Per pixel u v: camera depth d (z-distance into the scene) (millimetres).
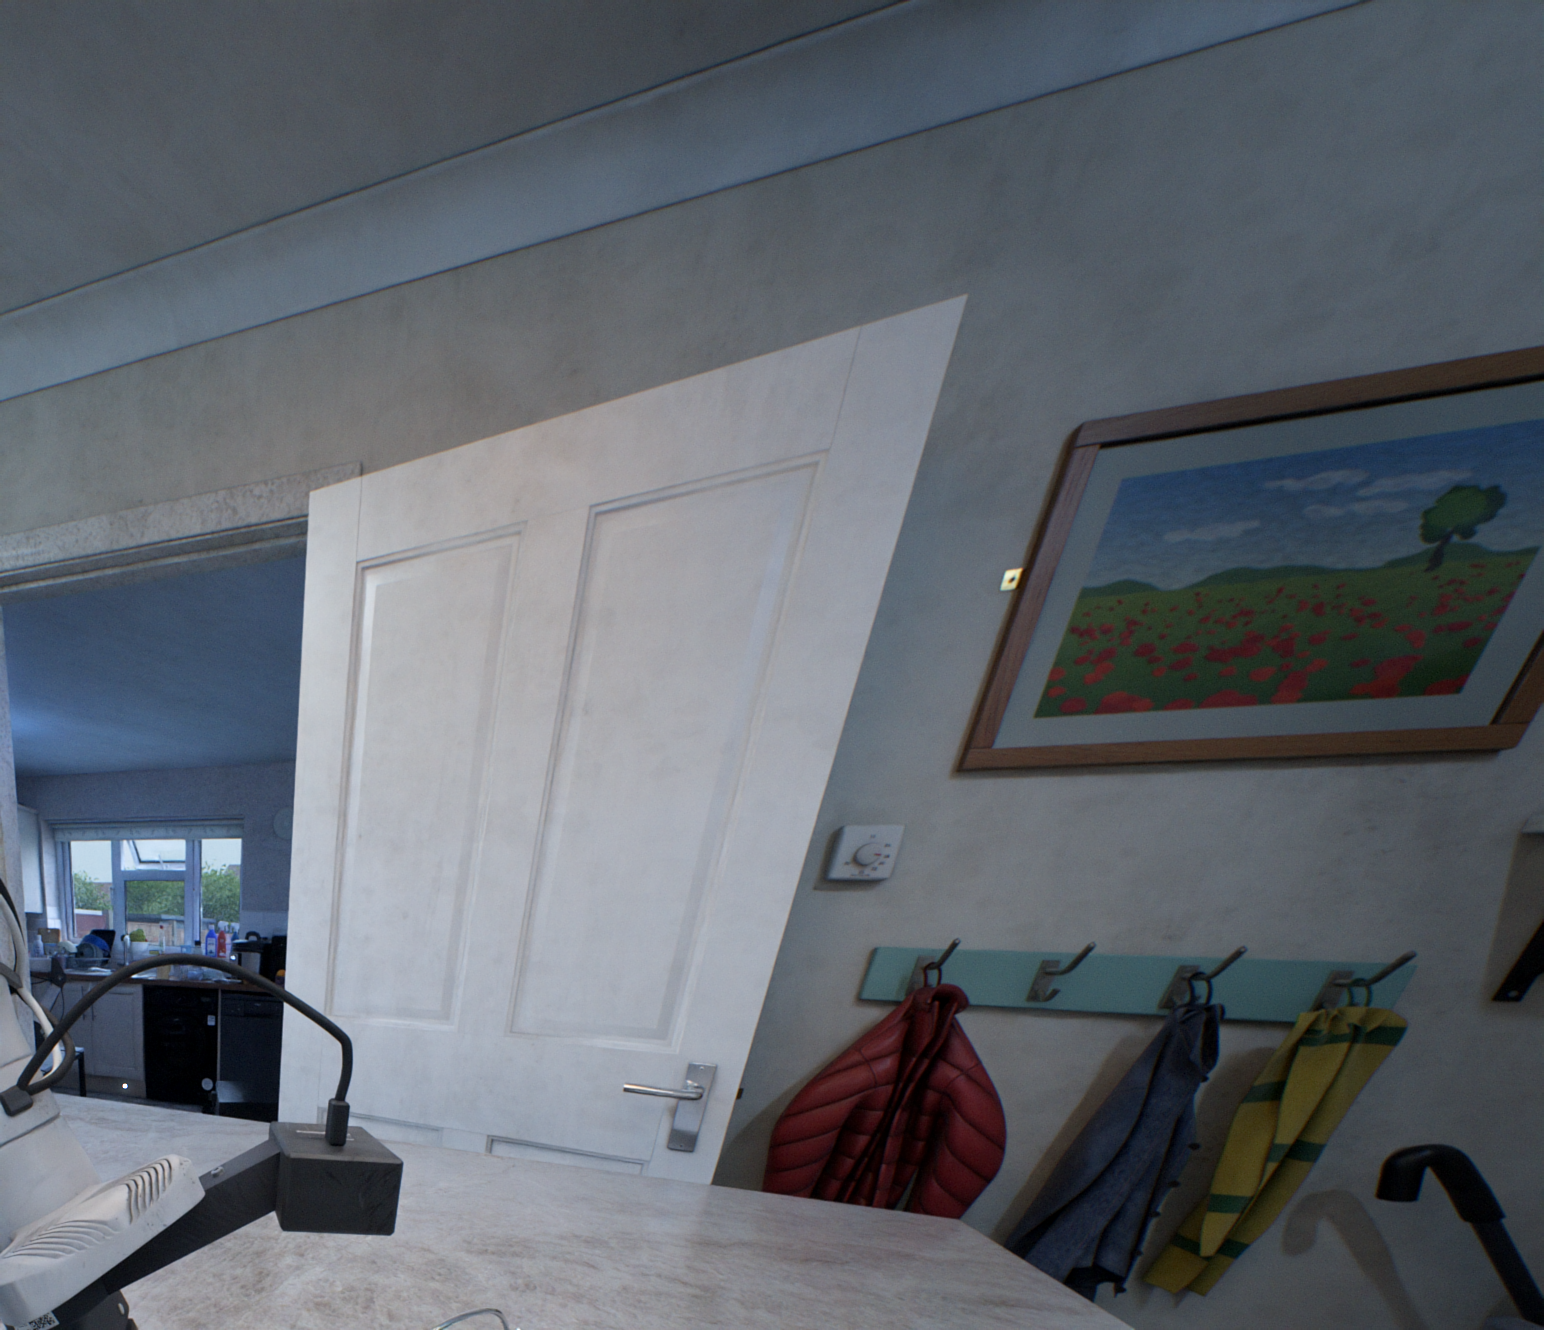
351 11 835
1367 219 781
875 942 1136
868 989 1144
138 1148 1073
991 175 865
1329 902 944
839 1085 1114
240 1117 2936
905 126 874
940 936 1104
